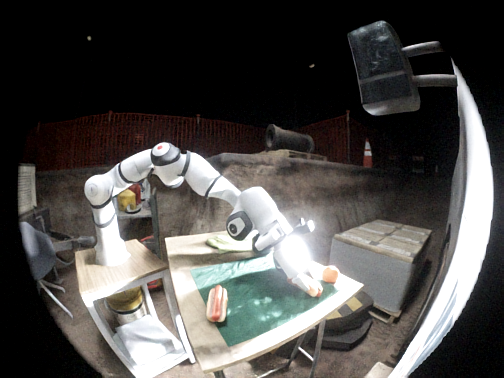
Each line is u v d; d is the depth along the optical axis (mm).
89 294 370
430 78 223
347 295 429
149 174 656
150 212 1413
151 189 2985
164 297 1396
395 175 4063
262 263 668
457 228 316
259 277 566
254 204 506
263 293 476
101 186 509
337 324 849
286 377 660
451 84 169
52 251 792
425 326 225
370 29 315
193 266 622
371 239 1358
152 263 665
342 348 795
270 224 487
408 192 4191
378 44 316
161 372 537
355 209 2667
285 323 349
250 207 510
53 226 1739
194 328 320
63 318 566
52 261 749
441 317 124
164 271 652
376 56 338
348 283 489
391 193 3828
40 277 487
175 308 684
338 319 852
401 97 314
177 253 722
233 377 666
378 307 1029
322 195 2250
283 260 461
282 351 727
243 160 1683
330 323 851
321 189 2250
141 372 462
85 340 530
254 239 737
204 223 1846
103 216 560
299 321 353
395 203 3776
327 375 622
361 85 411
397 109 363
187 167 619
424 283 1233
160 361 594
